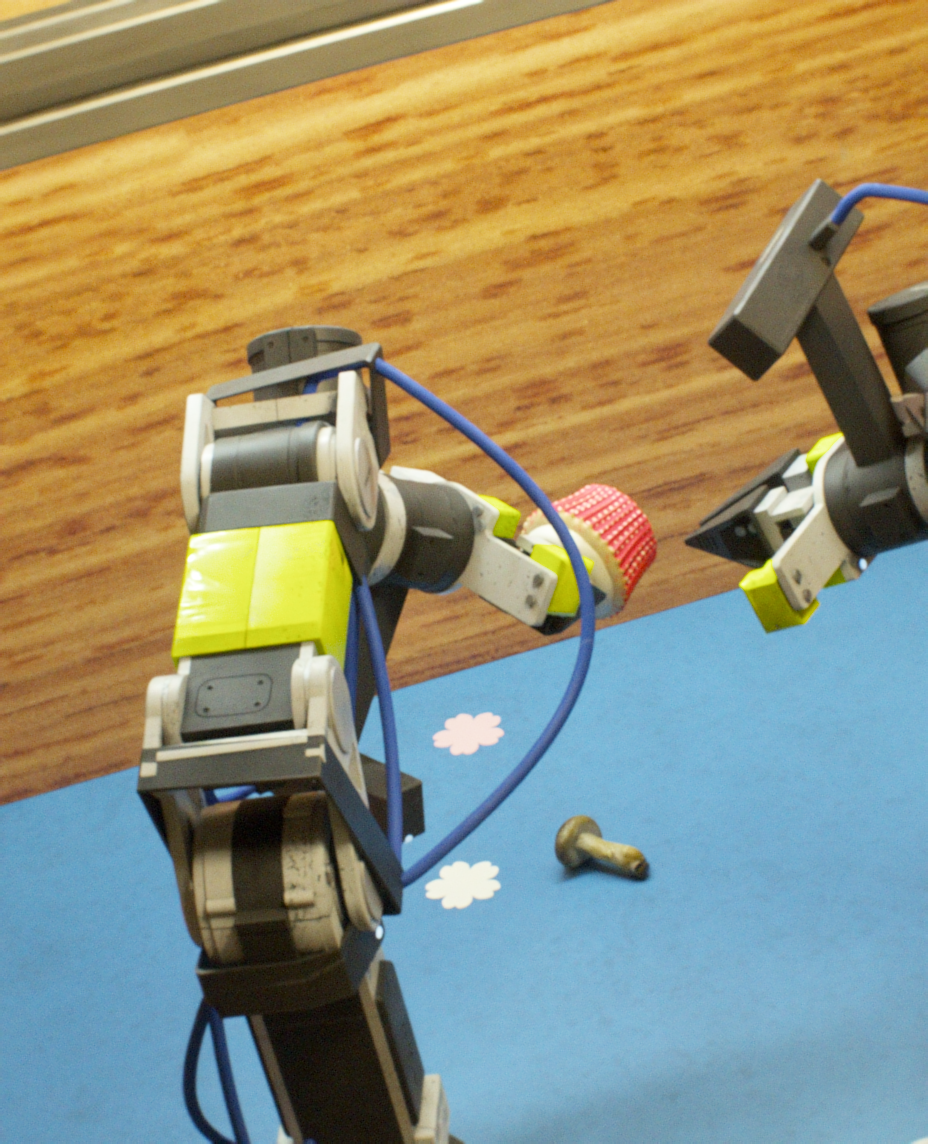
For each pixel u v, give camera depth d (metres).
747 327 1.389
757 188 1.966
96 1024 1.828
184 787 1.246
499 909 1.849
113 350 1.919
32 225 1.867
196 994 1.835
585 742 1.983
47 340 1.906
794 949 1.759
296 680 1.267
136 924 1.909
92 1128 1.744
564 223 1.947
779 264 1.421
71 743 2.046
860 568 1.496
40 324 1.899
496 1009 1.767
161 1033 1.809
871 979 1.721
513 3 1.032
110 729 2.047
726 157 1.951
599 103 1.914
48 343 1.907
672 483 2.055
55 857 1.990
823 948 1.754
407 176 1.908
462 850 1.909
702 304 1.997
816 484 1.492
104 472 1.957
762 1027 1.705
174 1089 1.761
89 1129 1.744
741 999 1.730
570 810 1.922
